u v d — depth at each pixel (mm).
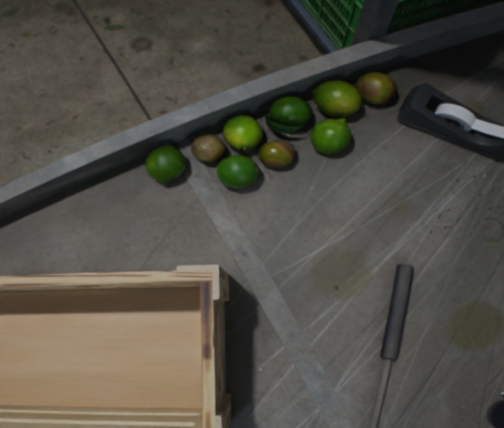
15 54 1572
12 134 1585
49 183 791
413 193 792
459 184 783
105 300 836
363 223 803
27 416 774
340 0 1062
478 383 795
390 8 630
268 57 1490
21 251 862
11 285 681
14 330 854
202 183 825
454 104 733
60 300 843
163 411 811
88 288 809
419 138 786
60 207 852
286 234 816
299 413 827
